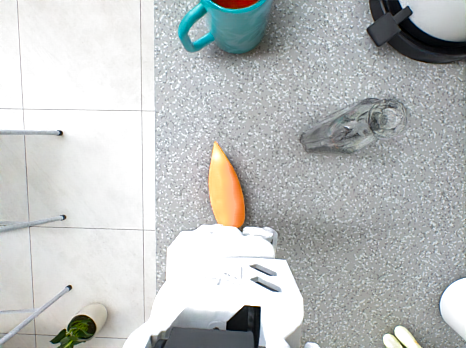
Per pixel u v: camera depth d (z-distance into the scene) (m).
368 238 0.329
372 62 0.309
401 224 0.326
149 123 1.191
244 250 0.141
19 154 1.225
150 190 1.220
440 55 0.285
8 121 1.212
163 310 0.100
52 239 1.259
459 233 0.324
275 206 0.329
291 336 0.091
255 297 0.100
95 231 1.248
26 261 1.274
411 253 0.329
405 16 0.265
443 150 0.316
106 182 1.224
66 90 1.190
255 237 0.150
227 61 0.315
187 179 0.330
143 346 0.075
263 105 0.318
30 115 1.206
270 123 0.320
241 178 0.327
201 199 0.332
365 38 0.307
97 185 1.227
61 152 1.218
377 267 0.332
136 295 1.272
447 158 0.316
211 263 0.126
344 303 0.338
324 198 0.326
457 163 0.317
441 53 0.285
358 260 0.332
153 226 1.236
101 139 1.205
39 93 1.195
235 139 0.323
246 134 0.322
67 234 1.254
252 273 0.118
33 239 1.263
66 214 1.245
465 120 0.312
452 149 0.315
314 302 0.339
